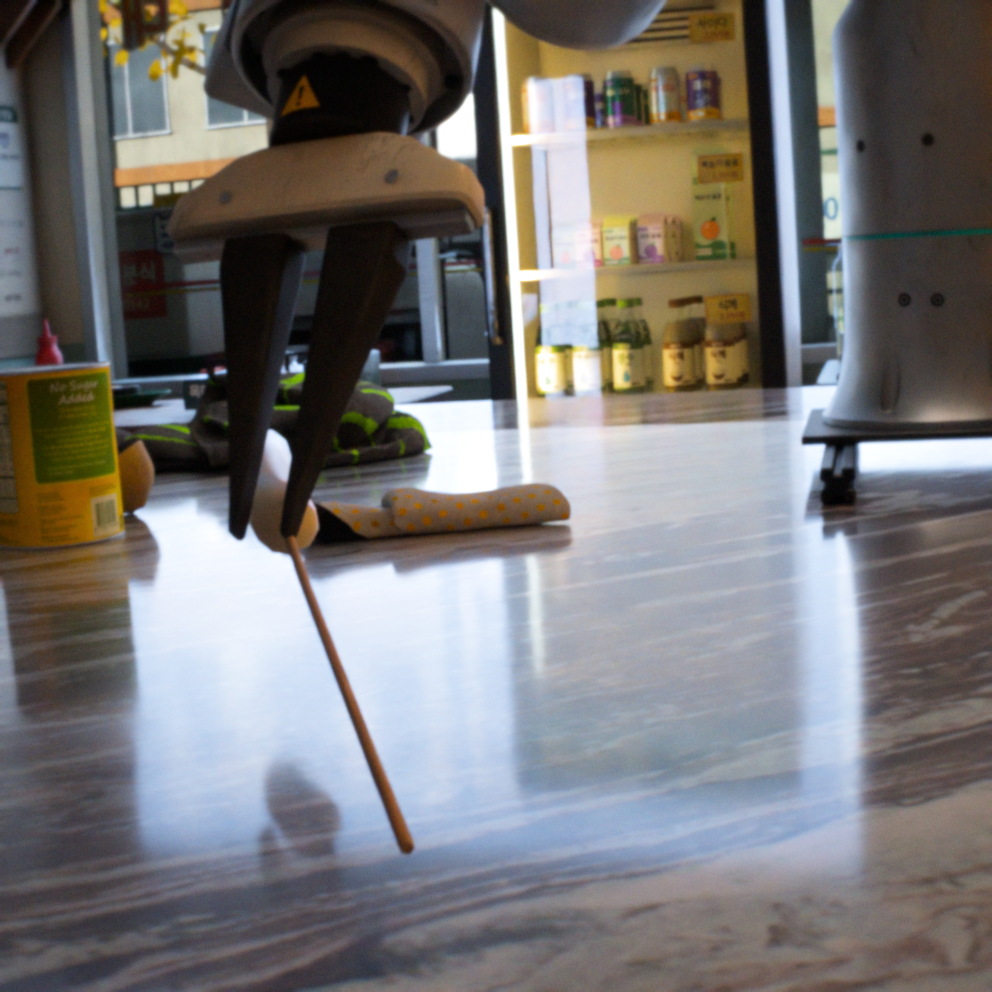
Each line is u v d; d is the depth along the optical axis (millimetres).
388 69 594
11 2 3711
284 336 577
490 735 474
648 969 306
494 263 3148
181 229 598
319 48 587
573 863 366
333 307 559
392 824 340
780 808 392
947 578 653
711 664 540
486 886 355
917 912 322
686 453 1149
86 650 624
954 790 395
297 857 381
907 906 326
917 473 969
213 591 734
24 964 324
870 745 437
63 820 417
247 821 409
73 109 3934
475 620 635
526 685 529
